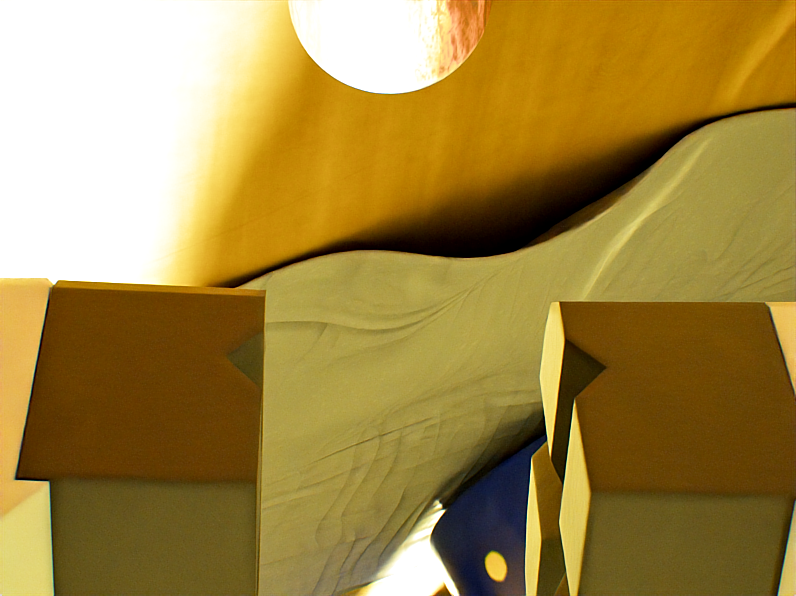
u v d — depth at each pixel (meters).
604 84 0.297
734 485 0.090
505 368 0.365
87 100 0.248
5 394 0.092
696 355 0.098
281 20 0.250
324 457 0.371
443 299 0.318
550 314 0.104
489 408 0.384
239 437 0.091
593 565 0.091
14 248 0.271
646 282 0.362
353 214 0.300
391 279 0.311
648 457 0.091
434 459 0.395
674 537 0.090
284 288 0.308
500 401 0.383
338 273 0.309
